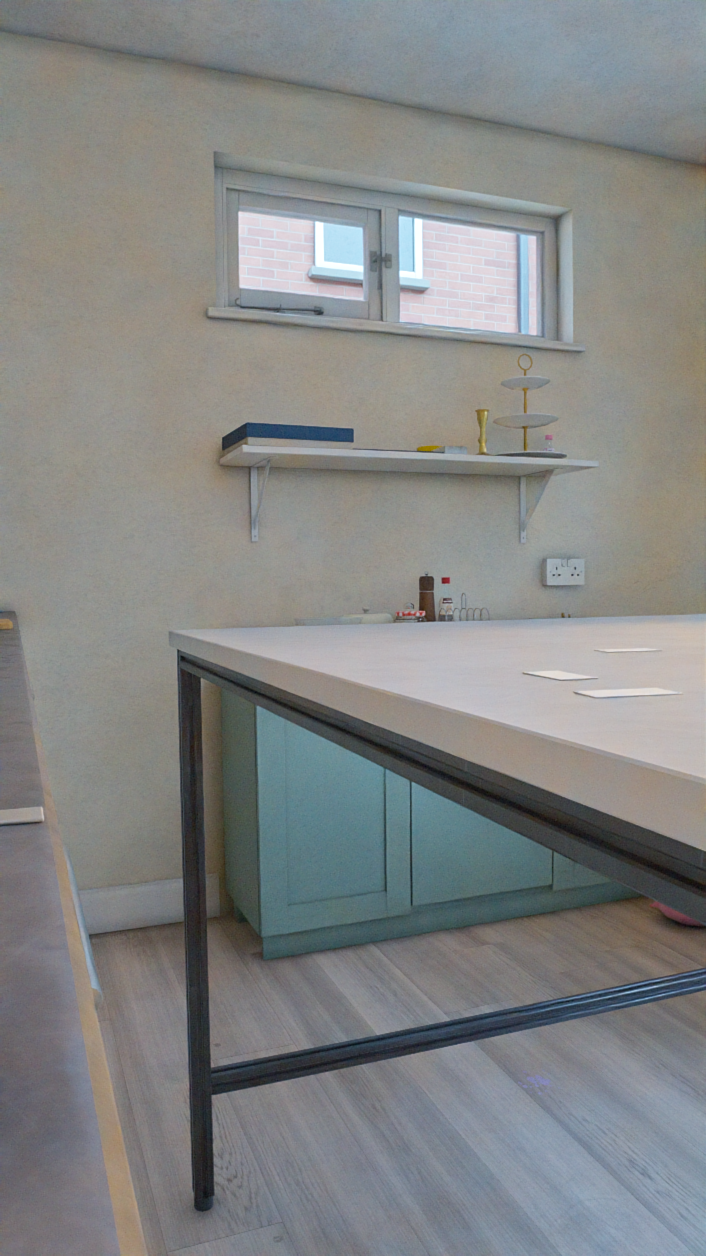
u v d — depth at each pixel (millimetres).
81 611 2432
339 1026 1944
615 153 2971
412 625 1384
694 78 2550
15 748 317
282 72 2507
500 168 2820
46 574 2395
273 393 2593
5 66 2295
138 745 2504
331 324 2614
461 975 2190
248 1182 1429
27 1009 119
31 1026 115
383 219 2783
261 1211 1361
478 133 2787
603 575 3030
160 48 2381
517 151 2839
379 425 2715
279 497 2615
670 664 684
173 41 2350
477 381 2826
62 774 2434
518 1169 1452
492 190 2813
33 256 2344
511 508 2891
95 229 2396
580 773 353
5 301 2325
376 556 2732
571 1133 1546
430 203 2837
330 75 2526
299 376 2618
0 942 142
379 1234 1308
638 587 3084
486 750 424
